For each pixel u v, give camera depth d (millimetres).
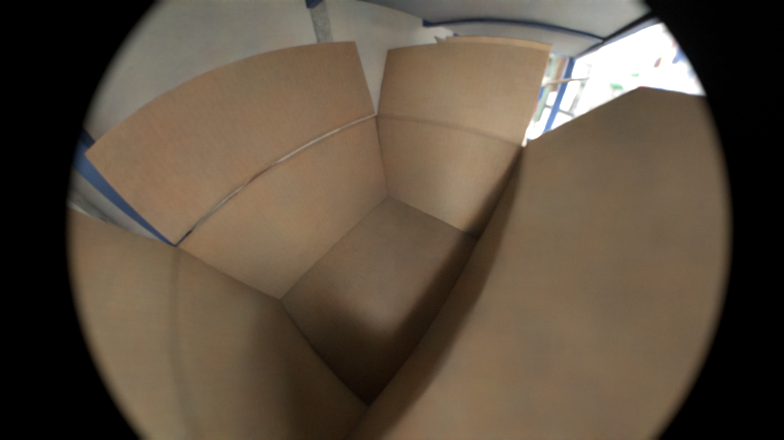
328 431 77
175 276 72
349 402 135
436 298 240
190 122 74
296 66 126
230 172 123
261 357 102
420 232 323
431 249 297
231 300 127
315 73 146
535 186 77
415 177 299
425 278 263
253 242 174
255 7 113
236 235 151
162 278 60
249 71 94
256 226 171
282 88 128
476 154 194
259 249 186
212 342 69
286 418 65
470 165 212
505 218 89
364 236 328
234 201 137
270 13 140
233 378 61
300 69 131
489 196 225
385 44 385
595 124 61
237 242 155
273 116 136
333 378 163
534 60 98
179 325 52
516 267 52
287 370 115
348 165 258
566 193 54
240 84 94
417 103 199
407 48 166
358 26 288
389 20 330
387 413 51
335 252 309
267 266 206
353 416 114
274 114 136
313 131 181
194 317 68
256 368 86
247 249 170
